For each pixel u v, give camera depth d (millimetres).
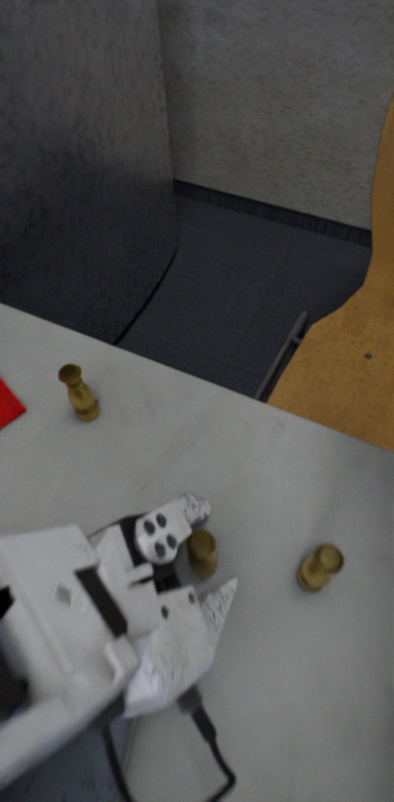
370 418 635
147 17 911
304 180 1397
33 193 799
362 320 716
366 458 298
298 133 1293
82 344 355
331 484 289
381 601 253
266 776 215
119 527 183
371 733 222
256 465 298
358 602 253
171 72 1314
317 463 297
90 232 973
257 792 212
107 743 150
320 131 1262
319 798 210
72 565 159
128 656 136
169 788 214
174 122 1434
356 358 689
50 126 769
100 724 147
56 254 913
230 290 1396
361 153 1261
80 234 948
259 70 1208
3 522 283
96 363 345
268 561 266
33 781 205
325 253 1467
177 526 202
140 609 168
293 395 659
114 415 321
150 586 173
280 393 661
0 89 666
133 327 1331
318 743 221
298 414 642
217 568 265
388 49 1053
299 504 283
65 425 318
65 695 124
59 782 205
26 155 753
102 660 136
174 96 1367
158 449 306
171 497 288
